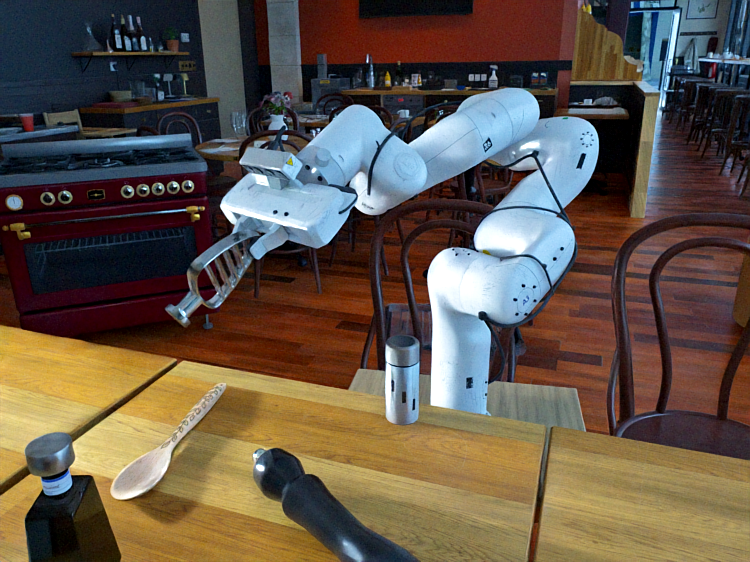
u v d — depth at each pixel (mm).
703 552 660
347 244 4454
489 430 882
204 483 784
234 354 2828
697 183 6252
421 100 7077
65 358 1123
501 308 862
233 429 897
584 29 6744
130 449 856
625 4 12962
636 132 5537
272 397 980
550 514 719
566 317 3152
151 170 2663
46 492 569
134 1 5953
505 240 941
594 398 2409
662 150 8364
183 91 6593
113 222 2676
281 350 2858
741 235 4478
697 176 6598
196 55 6957
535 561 655
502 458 821
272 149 766
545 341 2894
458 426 893
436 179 948
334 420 914
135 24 5999
